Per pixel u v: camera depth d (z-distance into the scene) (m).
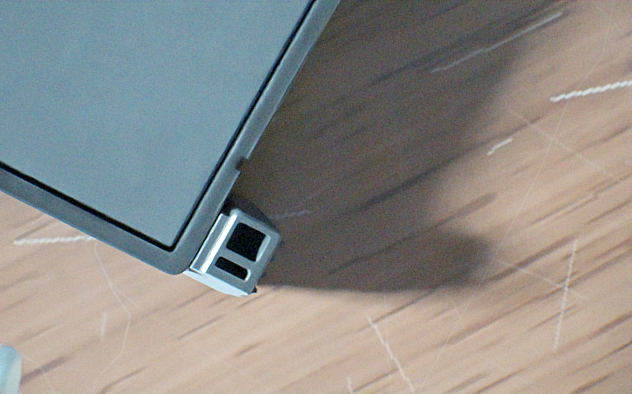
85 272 0.146
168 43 0.133
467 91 0.152
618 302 0.163
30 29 0.129
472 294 0.158
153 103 0.134
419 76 0.150
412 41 0.149
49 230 0.144
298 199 0.150
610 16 0.154
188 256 0.138
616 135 0.158
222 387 0.152
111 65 0.132
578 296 0.161
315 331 0.154
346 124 0.149
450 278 0.156
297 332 0.153
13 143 0.131
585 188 0.158
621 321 0.163
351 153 0.150
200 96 0.135
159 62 0.133
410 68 0.149
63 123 0.132
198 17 0.133
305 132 0.148
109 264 0.146
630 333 0.164
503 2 0.150
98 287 0.146
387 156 0.151
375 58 0.148
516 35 0.152
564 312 0.161
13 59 0.129
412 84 0.150
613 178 0.159
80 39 0.131
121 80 0.132
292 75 0.136
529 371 0.162
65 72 0.131
